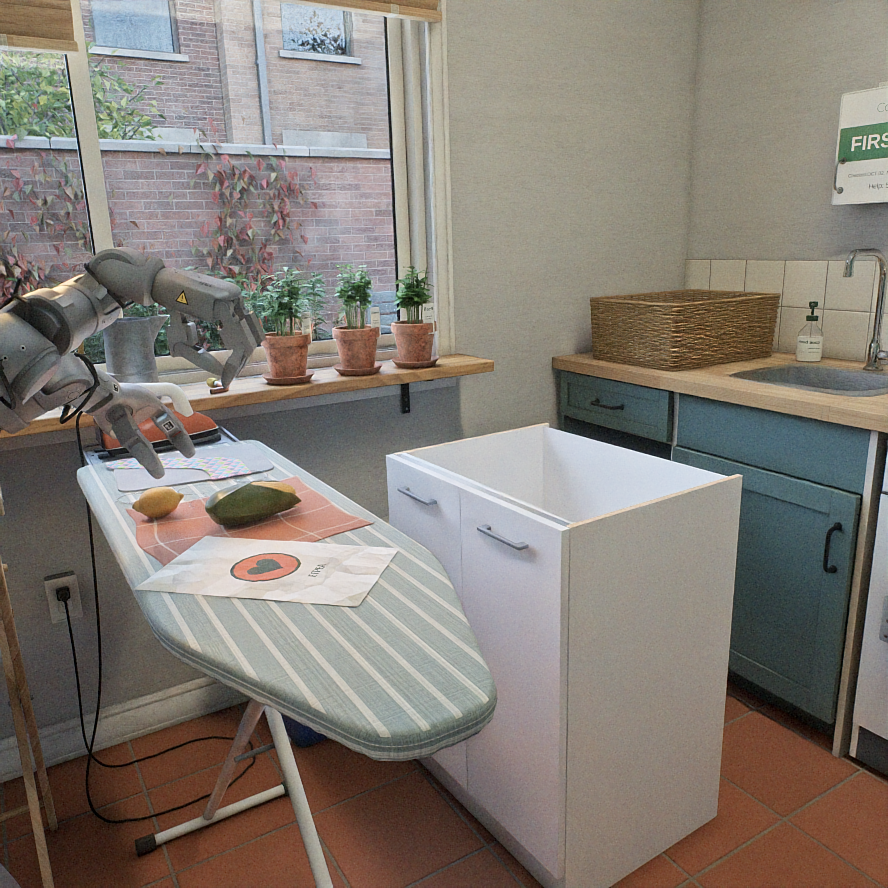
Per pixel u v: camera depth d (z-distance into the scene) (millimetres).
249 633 843
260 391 1889
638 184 2645
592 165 2525
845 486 1796
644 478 1735
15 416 947
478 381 2467
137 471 1454
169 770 1963
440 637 822
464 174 2284
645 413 2294
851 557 1800
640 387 2284
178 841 1727
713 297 2659
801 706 1977
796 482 1884
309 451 2208
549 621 1351
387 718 685
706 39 2620
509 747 1532
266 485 1179
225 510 1132
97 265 813
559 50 2366
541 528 1325
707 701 1635
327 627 850
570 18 2363
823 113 2315
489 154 2314
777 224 2504
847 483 1791
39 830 1418
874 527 1786
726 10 2537
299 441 2185
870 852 1638
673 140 2687
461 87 2219
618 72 2501
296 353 1939
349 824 1762
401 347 2139
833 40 2254
